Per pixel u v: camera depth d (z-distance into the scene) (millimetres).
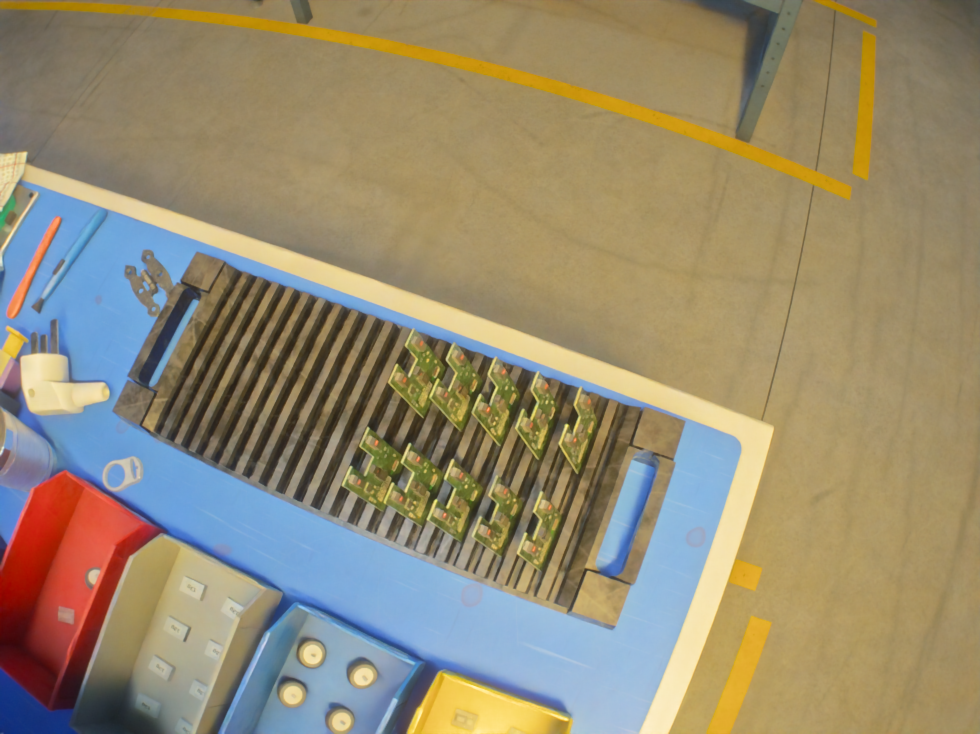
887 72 1868
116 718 510
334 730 496
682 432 556
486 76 1864
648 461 574
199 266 629
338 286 655
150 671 527
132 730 506
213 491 588
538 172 1737
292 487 558
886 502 1406
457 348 540
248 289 632
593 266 1637
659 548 557
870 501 1410
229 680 490
